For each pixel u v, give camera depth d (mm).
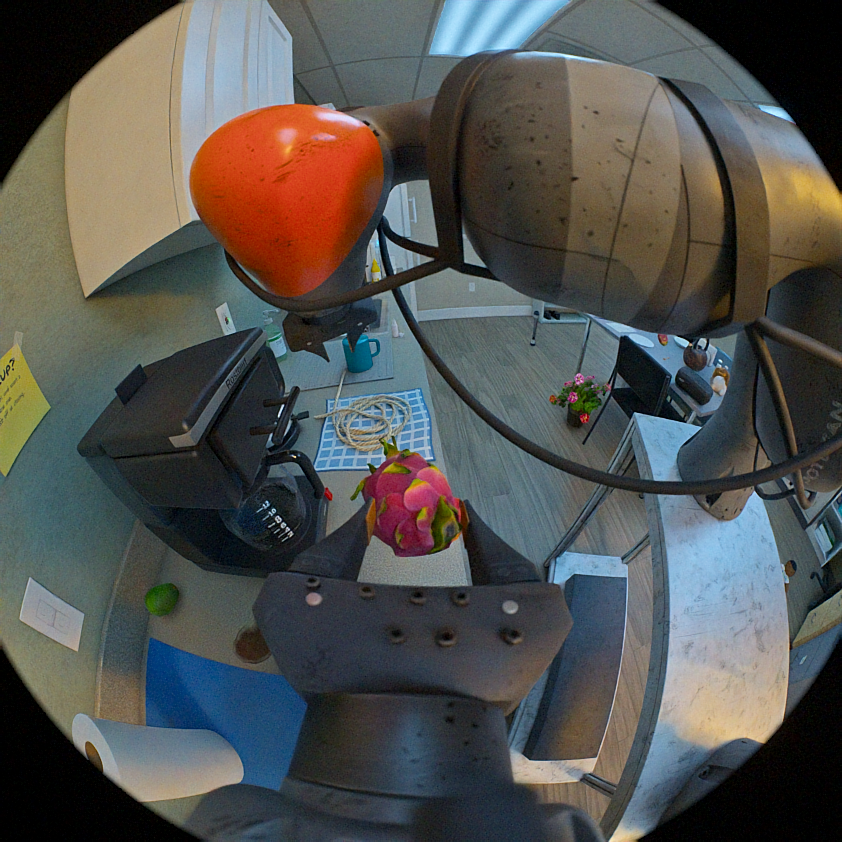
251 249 132
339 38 441
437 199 89
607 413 1954
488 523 1393
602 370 2440
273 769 113
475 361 2661
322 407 736
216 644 269
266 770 108
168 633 254
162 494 217
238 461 237
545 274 87
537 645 62
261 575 361
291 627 67
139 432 166
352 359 814
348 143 100
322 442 630
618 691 565
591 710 439
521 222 72
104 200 131
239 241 124
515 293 3391
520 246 81
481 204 77
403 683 52
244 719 174
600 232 60
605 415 1939
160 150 130
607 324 1524
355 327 348
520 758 390
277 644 60
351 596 85
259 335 307
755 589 163
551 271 84
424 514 173
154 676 171
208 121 165
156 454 185
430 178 82
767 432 76
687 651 165
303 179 97
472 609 80
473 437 1891
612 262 66
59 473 169
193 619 293
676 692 122
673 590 254
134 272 336
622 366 1280
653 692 153
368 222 162
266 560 365
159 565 353
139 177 142
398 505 185
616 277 70
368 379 811
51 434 161
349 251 176
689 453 407
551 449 1740
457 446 1840
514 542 1288
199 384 210
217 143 67
